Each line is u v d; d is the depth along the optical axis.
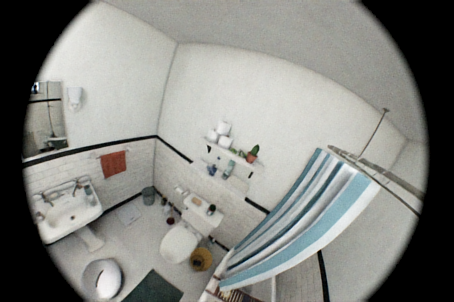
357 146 0.581
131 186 1.444
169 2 0.358
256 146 0.820
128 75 0.778
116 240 0.976
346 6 0.115
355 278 0.303
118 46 0.557
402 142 0.376
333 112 0.614
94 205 0.671
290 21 0.316
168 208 1.626
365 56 0.233
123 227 1.157
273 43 0.535
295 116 0.740
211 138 0.923
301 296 0.522
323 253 0.685
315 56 0.454
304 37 0.368
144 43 0.712
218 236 1.460
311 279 0.585
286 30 0.383
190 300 0.776
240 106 0.896
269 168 0.922
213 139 0.928
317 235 0.280
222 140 0.892
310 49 0.425
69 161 0.591
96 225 0.958
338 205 0.248
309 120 0.703
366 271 0.272
